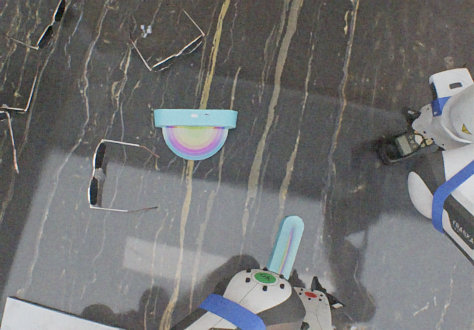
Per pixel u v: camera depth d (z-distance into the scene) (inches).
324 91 36.74
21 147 35.88
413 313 33.10
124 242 34.32
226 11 38.25
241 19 38.08
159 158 35.64
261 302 15.87
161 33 37.85
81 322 32.54
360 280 33.66
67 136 36.04
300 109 36.42
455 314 33.02
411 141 34.66
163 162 35.58
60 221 34.64
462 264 33.82
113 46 37.64
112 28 37.99
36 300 33.37
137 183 35.25
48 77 37.11
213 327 14.36
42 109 36.53
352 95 36.66
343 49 37.50
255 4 38.38
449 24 38.06
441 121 24.35
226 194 35.05
